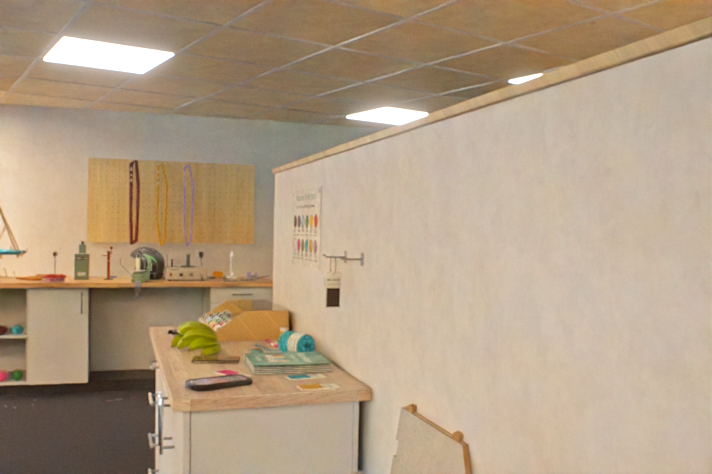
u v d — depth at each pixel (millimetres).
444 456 1494
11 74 4442
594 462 1061
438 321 1590
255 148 6240
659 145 944
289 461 1928
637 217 983
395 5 2965
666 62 932
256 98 5190
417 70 4174
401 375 1789
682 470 892
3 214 5076
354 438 1991
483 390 1390
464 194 1481
